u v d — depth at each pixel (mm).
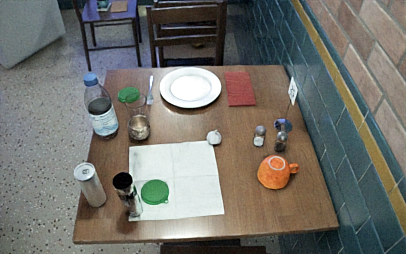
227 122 1234
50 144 2078
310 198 1021
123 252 1620
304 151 1151
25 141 2086
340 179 964
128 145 1144
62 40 2909
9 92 2411
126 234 920
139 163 1093
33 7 2477
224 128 1213
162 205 989
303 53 1240
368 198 803
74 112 2283
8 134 2121
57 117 2245
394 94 685
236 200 1011
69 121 2223
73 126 2193
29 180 1882
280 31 1528
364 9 782
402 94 656
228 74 1413
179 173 1072
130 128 1108
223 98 1323
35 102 2342
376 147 765
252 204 1003
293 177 1075
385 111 722
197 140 1170
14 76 2545
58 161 1989
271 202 1009
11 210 1739
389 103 711
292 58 1376
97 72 2596
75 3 2162
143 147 1139
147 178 1054
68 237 1656
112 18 2298
